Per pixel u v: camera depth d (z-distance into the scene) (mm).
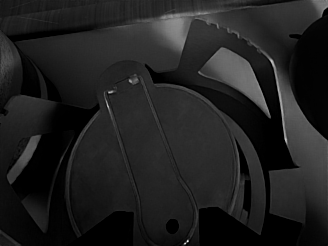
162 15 235
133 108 144
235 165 130
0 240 176
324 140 186
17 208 143
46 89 193
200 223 89
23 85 168
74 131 184
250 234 69
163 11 235
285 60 212
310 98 149
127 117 142
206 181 127
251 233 70
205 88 207
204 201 124
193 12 235
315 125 153
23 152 169
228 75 210
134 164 132
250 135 191
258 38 222
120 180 130
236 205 138
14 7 250
